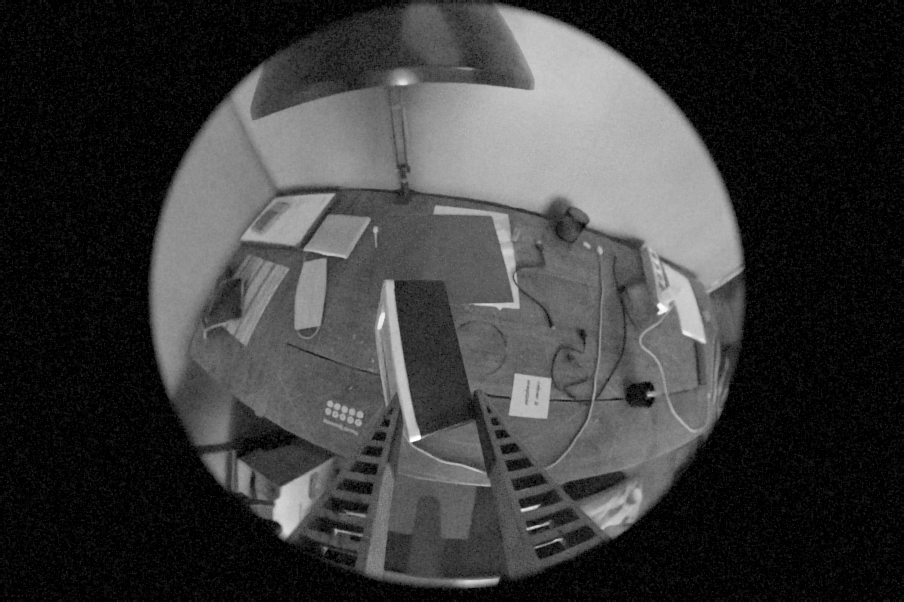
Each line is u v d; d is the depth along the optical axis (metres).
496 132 0.356
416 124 0.361
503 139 0.369
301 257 0.411
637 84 0.143
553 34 0.129
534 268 0.427
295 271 0.391
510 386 0.306
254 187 0.436
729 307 0.734
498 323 0.360
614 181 0.372
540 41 0.151
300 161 0.447
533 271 0.423
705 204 0.265
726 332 0.698
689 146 0.178
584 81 0.195
